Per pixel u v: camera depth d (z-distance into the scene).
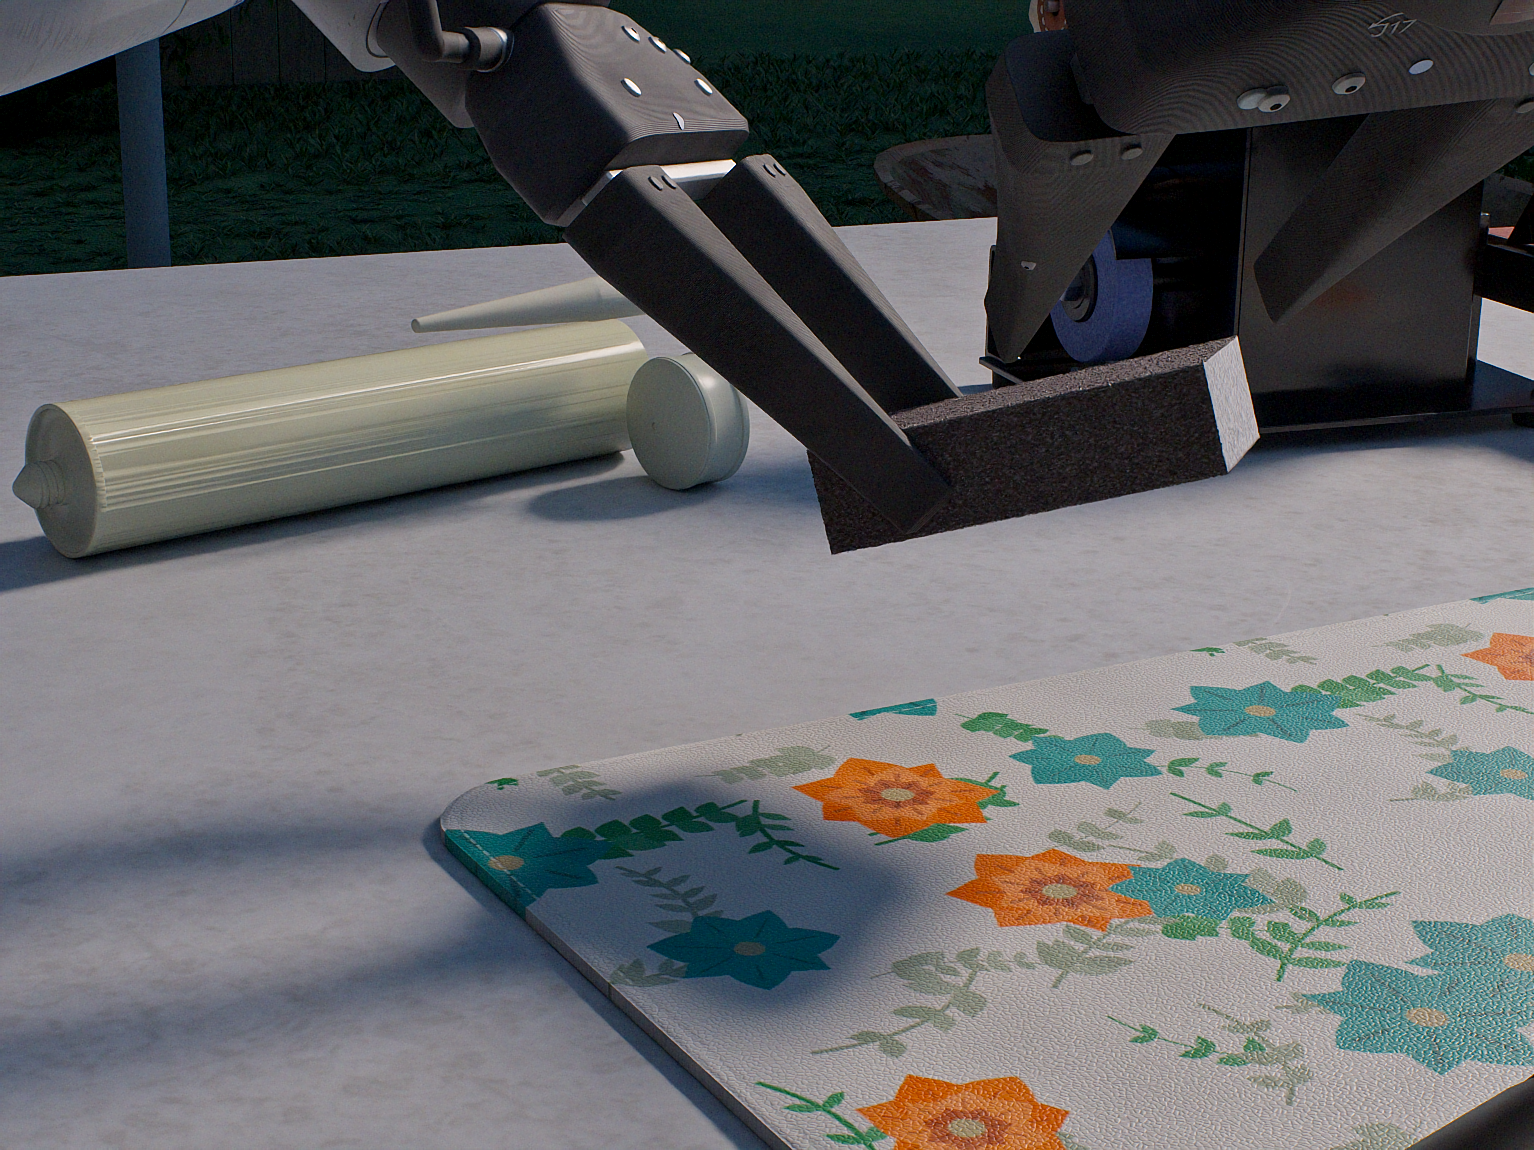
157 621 0.793
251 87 8.250
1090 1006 0.549
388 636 0.782
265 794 0.664
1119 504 0.929
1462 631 0.787
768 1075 0.519
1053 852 0.626
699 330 0.628
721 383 0.924
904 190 2.327
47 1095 0.516
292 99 8.038
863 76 8.859
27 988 0.560
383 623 0.794
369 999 0.557
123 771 0.678
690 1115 0.511
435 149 7.096
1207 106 0.474
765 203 0.712
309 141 7.248
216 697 0.731
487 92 0.653
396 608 0.807
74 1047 0.535
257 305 1.236
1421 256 1.023
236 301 1.244
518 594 0.822
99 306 1.229
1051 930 0.584
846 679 0.751
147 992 0.559
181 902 0.602
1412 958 0.573
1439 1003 0.553
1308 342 1.017
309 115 7.675
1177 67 0.461
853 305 0.710
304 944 0.582
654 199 0.619
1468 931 0.587
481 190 6.586
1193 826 0.642
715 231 0.637
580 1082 0.523
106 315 1.210
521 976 0.568
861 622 0.800
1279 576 0.850
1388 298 1.024
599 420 0.952
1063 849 0.628
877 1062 0.525
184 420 0.851
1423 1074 0.523
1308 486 0.954
